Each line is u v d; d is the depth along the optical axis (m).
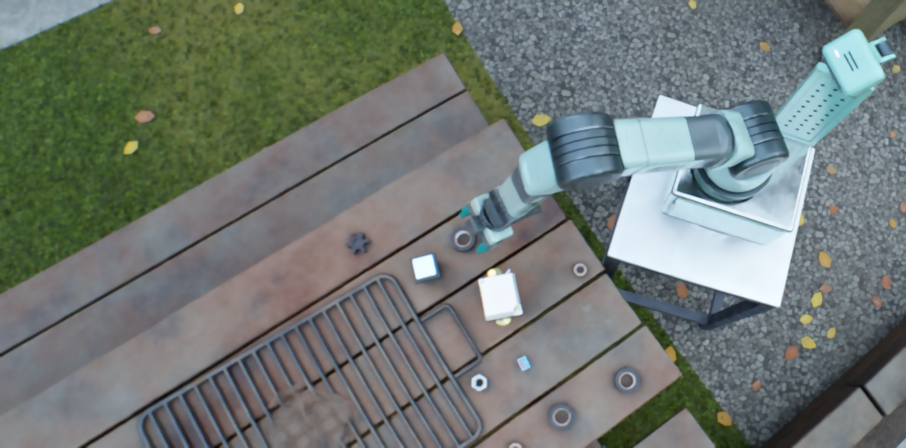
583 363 1.384
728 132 1.104
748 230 1.405
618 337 1.426
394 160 1.677
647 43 2.516
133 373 1.085
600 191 2.274
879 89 2.775
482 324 1.342
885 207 2.599
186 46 1.960
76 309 1.306
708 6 2.654
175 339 1.130
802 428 2.013
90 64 1.836
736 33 2.646
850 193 2.572
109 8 1.905
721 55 2.597
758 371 2.234
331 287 1.264
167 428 1.076
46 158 1.710
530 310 1.385
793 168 1.395
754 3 2.726
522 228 1.438
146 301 1.364
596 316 1.426
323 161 1.613
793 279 2.386
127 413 1.060
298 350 1.204
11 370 1.220
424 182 1.399
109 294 1.351
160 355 1.112
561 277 1.430
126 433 1.049
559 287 1.421
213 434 1.101
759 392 2.211
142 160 1.808
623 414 1.372
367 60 2.154
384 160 1.668
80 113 1.783
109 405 1.053
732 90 2.561
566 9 2.459
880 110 2.742
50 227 1.656
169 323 1.135
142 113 1.844
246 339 1.176
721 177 1.268
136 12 1.935
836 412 1.990
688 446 1.675
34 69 1.772
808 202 2.501
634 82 2.448
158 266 1.409
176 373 1.112
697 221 1.431
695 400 2.134
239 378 1.149
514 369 1.333
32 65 1.773
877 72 0.989
